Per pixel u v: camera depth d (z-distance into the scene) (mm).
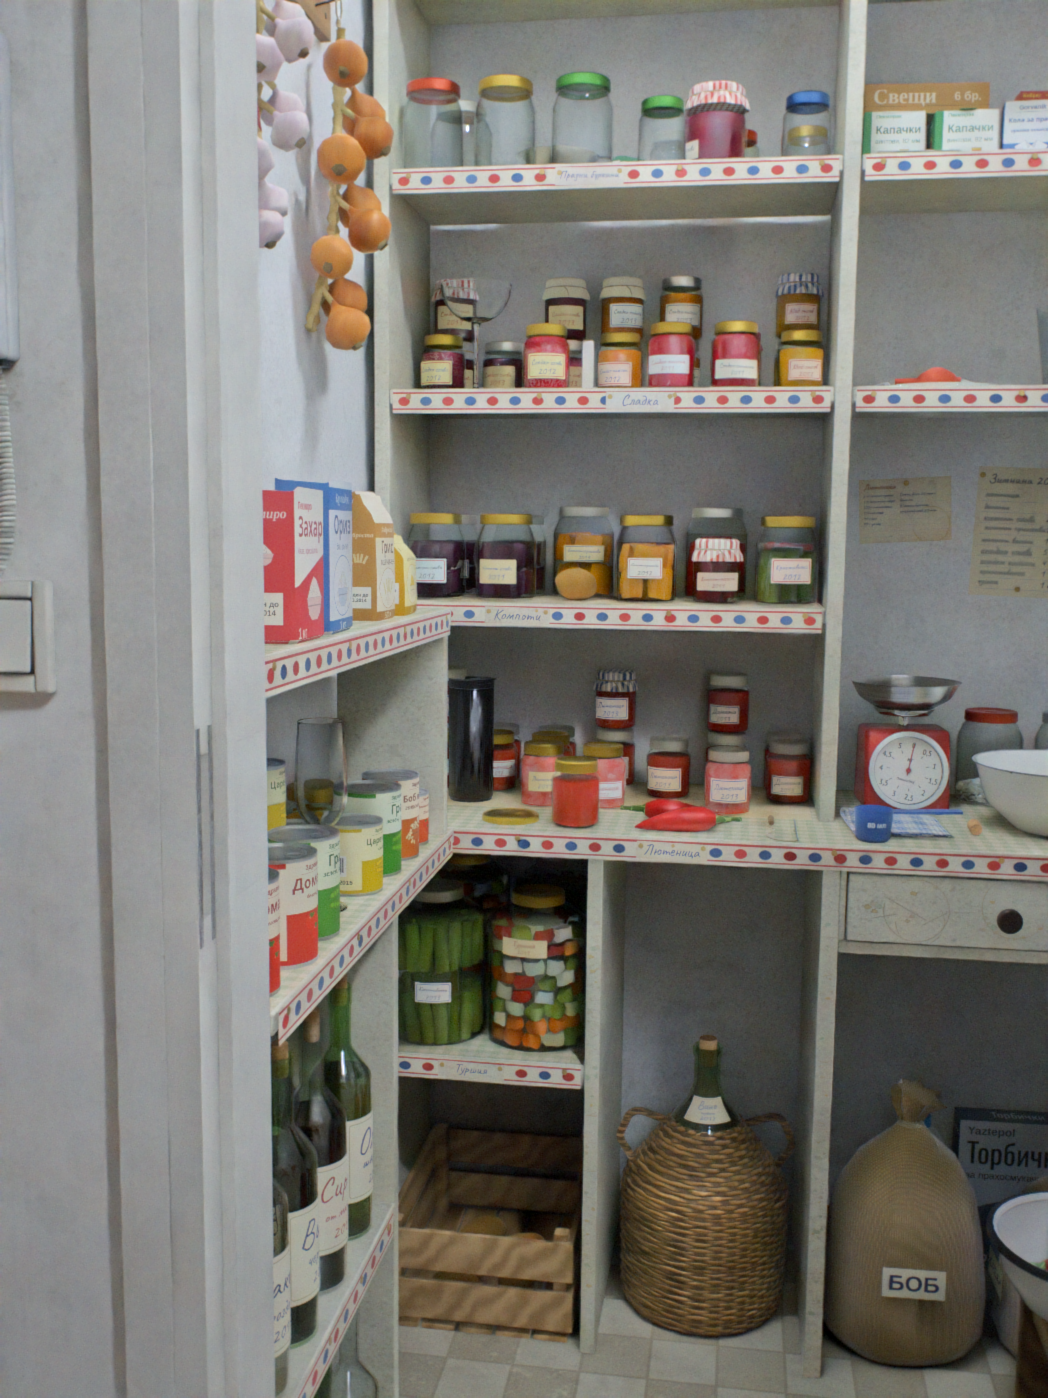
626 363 2105
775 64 2188
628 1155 2180
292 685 1227
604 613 2040
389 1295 1697
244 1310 1077
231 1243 1022
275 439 1691
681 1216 2059
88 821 976
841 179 1957
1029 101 2047
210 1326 1006
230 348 986
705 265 2244
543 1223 2405
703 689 2331
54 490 949
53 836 982
